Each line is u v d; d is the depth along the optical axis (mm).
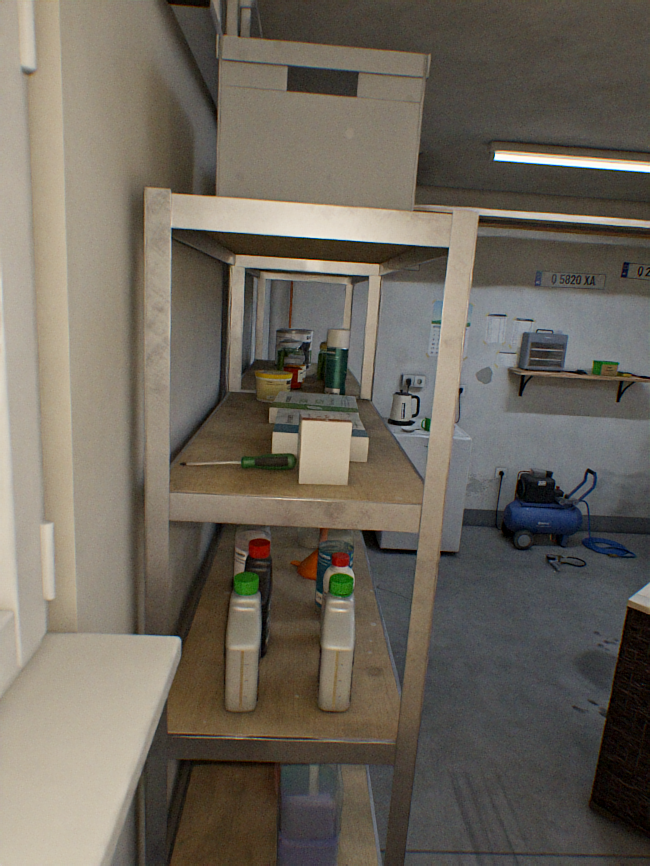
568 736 2435
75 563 668
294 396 1591
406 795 1015
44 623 599
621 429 4613
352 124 858
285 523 903
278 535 1831
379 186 878
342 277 2787
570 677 2835
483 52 1967
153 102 886
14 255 495
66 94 574
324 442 955
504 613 3398
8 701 561
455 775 2193
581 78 2127
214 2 1090
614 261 4329
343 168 870
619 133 2724
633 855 1912
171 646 665
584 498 4729
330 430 952
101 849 421
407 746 993
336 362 1705
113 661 632
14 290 498
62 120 568
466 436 3998
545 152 2988
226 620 1335
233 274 1776
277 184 870
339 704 1054
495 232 4257
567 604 3553
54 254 595
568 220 3475
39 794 462
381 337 4395
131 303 830
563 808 2077
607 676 2863
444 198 4195
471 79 2203
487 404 4533
